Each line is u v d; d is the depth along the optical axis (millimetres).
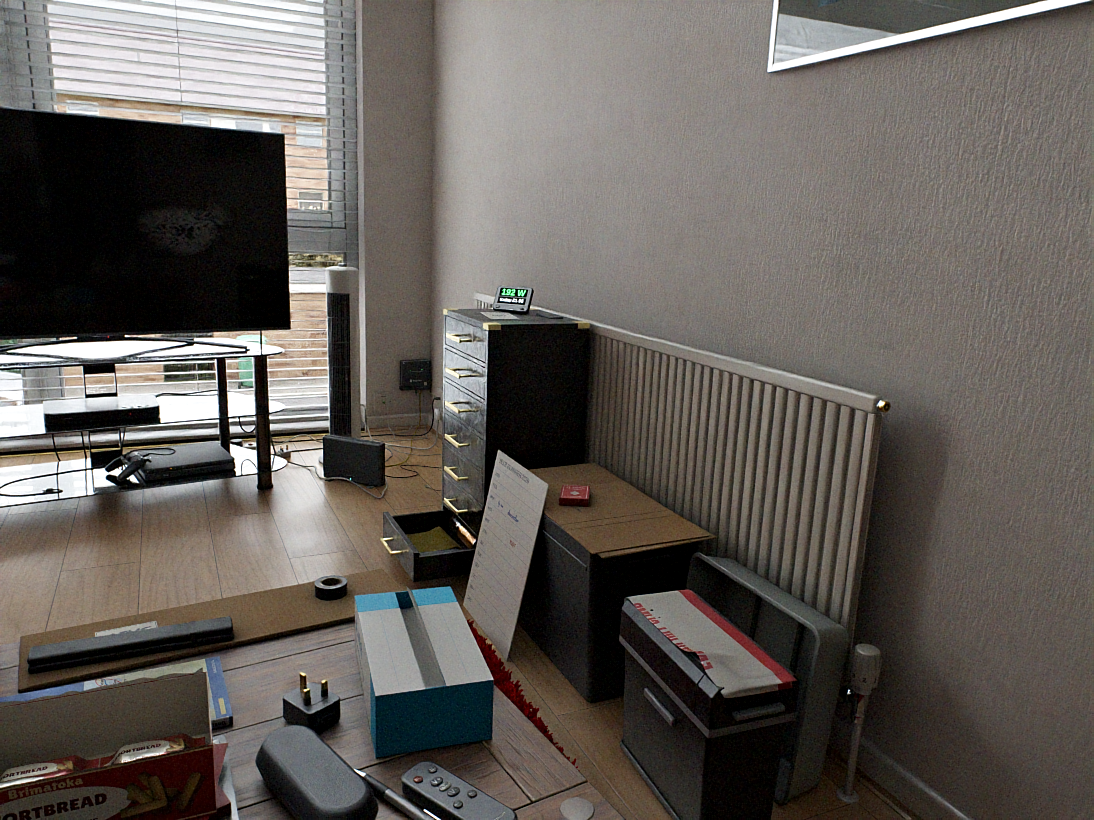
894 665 1444
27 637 1022
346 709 912
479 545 2080
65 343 2656
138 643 984
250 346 2925
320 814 702
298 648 1036
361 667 962
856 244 1465
